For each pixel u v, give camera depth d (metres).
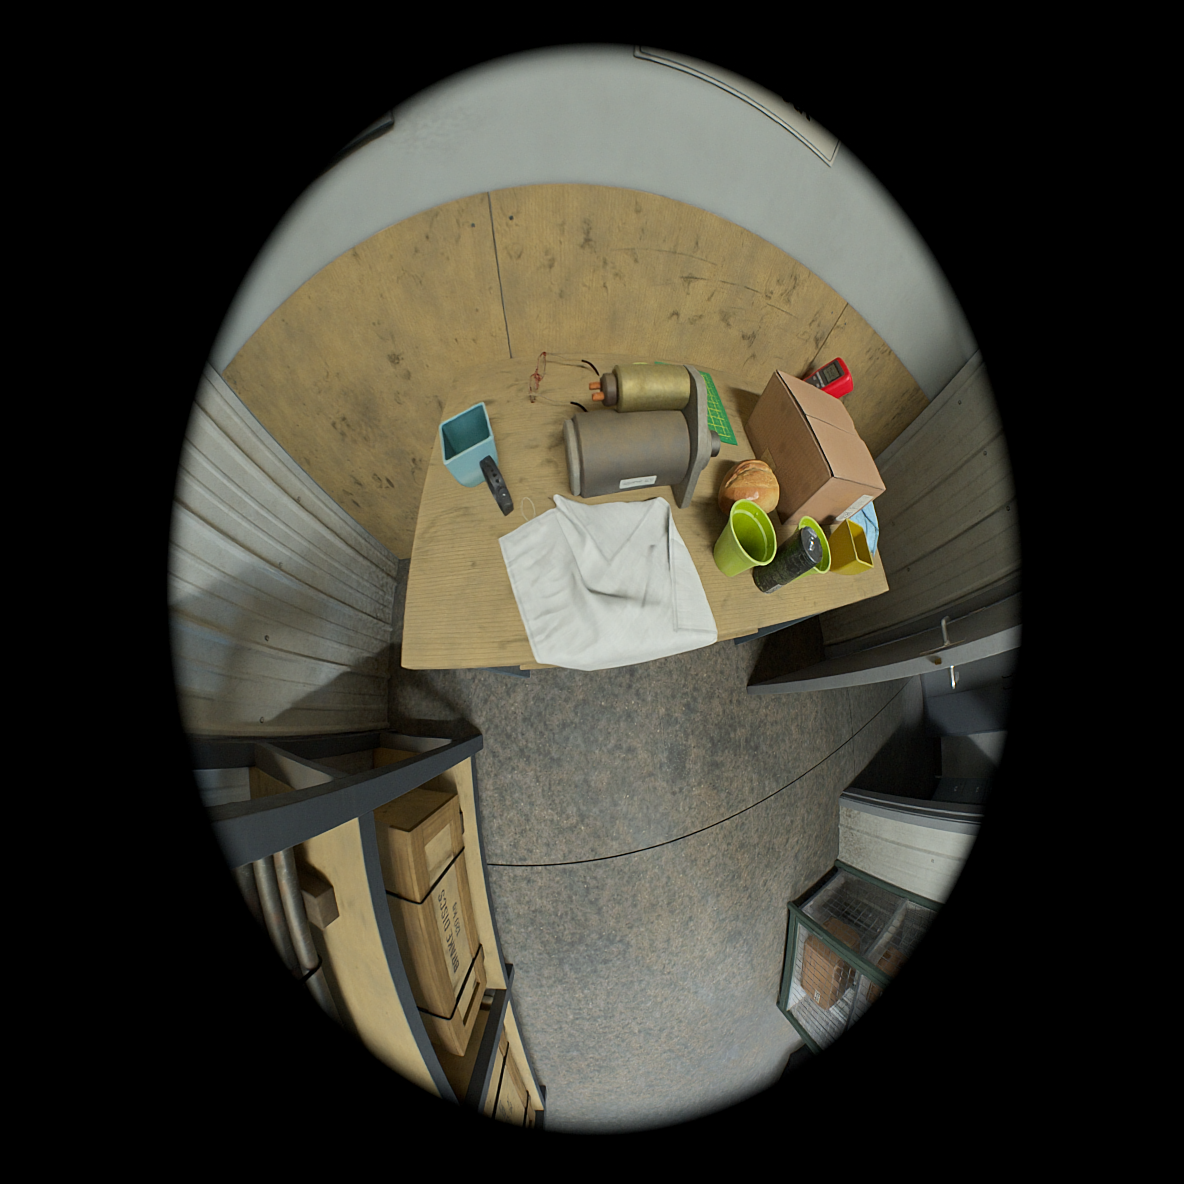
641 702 1.169
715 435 0.378
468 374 0.501
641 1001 0.674
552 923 0.822
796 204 0.189
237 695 0.250
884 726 1.174
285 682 0.447
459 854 0.690
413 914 0.393
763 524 0.349
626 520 0.408
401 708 1.043
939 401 0.366
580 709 1.140
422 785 0.830
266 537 0.395
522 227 0.284
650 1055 0.507
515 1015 0.526
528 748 1.070
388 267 0.251
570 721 1.122
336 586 0.756
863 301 0.289
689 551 0.406
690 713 1.168
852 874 0.721
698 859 0.956
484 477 0.370
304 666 0.547
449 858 0.648
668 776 1.077
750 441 0.500
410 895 0.412
